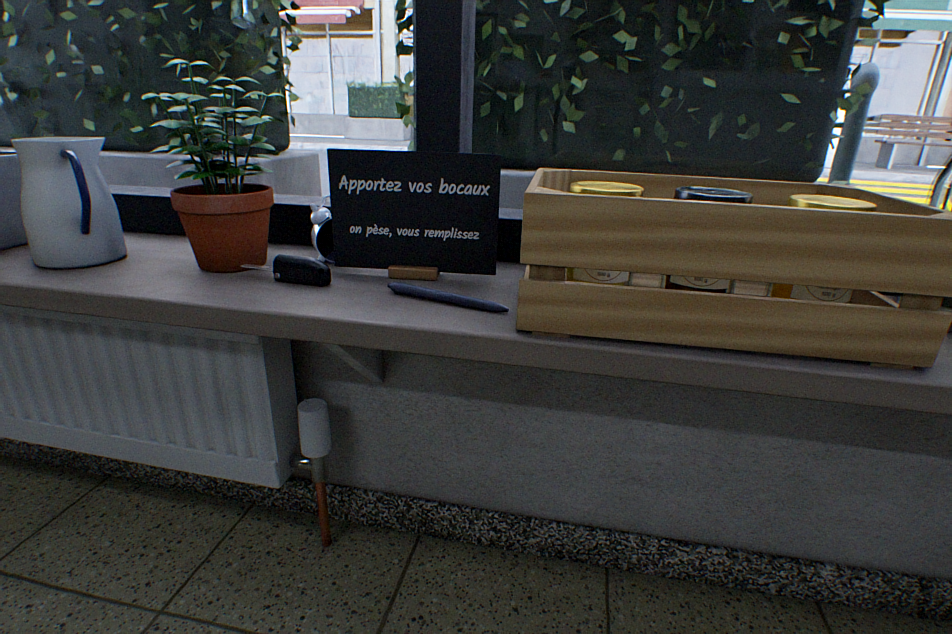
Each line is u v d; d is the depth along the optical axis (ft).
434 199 1.996
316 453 2.424
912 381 1.399
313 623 2.291
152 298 1.806
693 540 2.502
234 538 2.729
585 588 2.511
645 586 2.530
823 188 1.924
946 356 1.549
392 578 2.532
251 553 2.641
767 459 2.272
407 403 2.536
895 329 1.417
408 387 2.501
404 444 2.631
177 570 2.523
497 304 1.760
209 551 2.641
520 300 1.565
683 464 2.362
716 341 1.513
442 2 2.045
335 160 1.975
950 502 2.177
